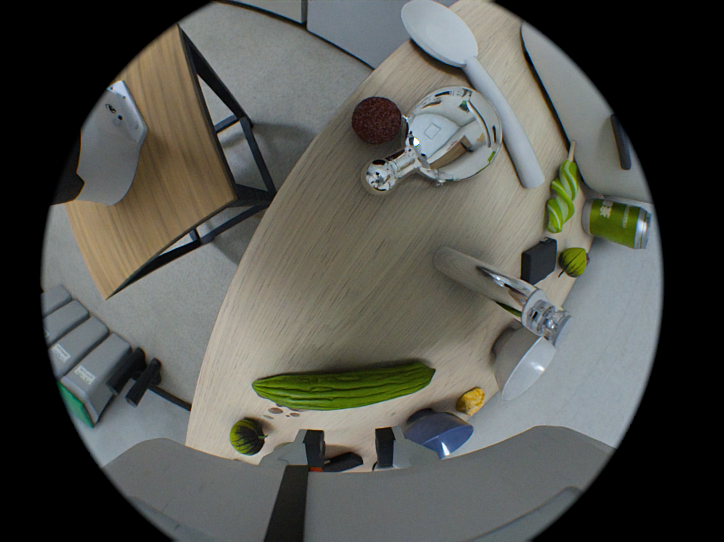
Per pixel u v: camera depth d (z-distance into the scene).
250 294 0.155
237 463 0.056
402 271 0.173
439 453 0.245
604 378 0.148
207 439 0.219
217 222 0.740
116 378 0.585
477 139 0.113
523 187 0.166
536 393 0.244
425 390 0.245
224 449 0.234
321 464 0.086
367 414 0.241
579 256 0.179
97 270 0.208
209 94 0.519
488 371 0.268
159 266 0.403
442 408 0.278
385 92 0.116
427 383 0.192
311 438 0.093
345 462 0.266
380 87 0.114
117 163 0.142
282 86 0.583
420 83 0.116
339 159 0.132
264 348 0.176
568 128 0.125
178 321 0.848
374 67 0.567
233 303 0.155
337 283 0.166
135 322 0.787
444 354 0.225
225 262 0.807
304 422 0.227
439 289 0.188
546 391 0.230
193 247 0.588
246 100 0.575
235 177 0.692
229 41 0.423
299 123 0.663
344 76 0.607
